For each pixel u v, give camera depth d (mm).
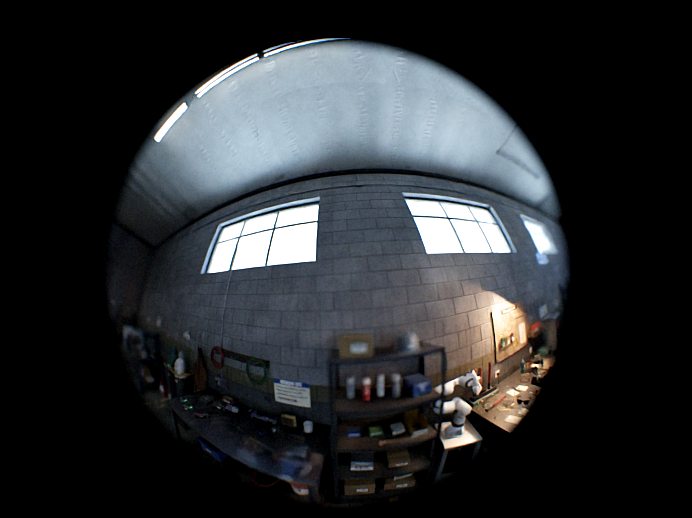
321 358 1184
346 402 799
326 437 711
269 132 1370
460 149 1331
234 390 1080
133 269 2035
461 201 1774
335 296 1396
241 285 1590
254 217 2212
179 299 1701
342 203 1876
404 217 1669
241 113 939
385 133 1463
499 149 910
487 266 1248
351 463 505
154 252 3008
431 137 1345
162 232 2620
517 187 1365
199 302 1596
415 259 1431
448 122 983
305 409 985
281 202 2092
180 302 1670
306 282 1490
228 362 1223
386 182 1992
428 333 1131
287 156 1847
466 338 1019
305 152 1822
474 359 908
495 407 406
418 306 1246
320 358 1185
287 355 1223
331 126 1417
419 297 1277
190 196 1977
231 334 1358
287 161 1939
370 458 530
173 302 1708
